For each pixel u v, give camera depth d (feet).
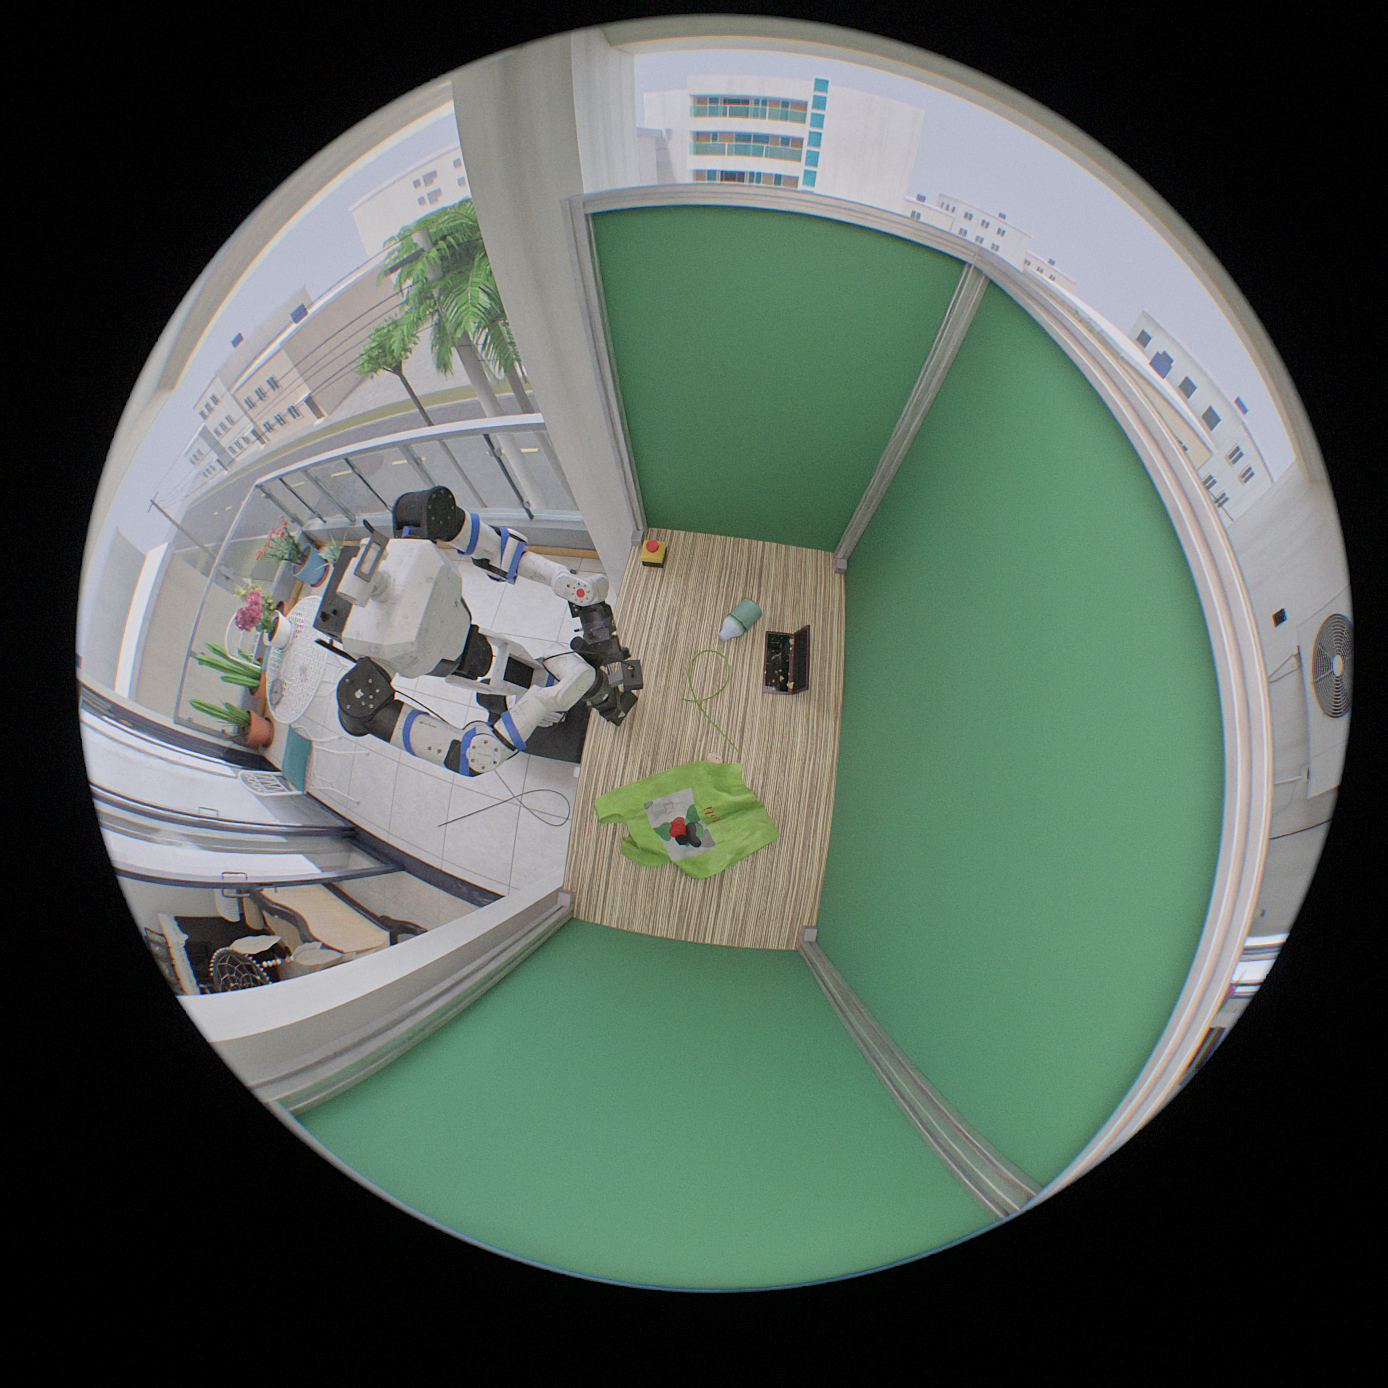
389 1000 1.017
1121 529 0.735
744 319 1.898
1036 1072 0.397
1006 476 1.374
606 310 1.857
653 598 4.015
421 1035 0.781
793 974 2.395
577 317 2.058
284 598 6.196
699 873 3.026
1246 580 1.829
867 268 1.386
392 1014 0.754
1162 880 0.397
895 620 2.661
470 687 3.148
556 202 1.131
